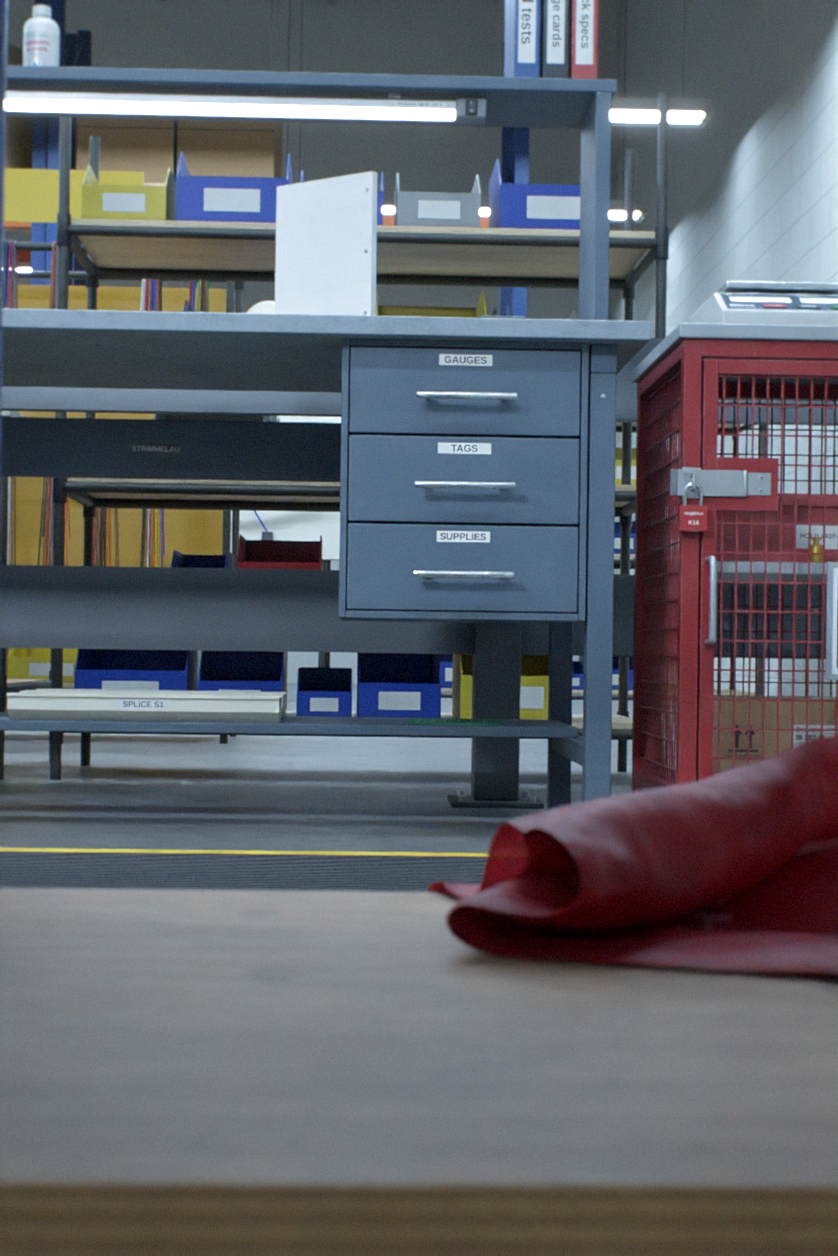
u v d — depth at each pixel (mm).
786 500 3350
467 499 3222
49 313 3162
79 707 3504
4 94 752
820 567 3254
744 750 3378
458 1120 383
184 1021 479
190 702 3511
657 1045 458
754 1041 465
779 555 3231
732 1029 479
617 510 5324
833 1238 339
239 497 5182
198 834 3438
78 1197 335
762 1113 393
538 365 3227
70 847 3193
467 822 3745
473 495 3223
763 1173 348
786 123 9518
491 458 3224
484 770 4132
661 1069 432
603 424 3240
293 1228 336
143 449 3839
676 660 3353
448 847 3278
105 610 4146
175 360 3506
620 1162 354
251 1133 371
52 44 3798
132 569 4131
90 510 5263
